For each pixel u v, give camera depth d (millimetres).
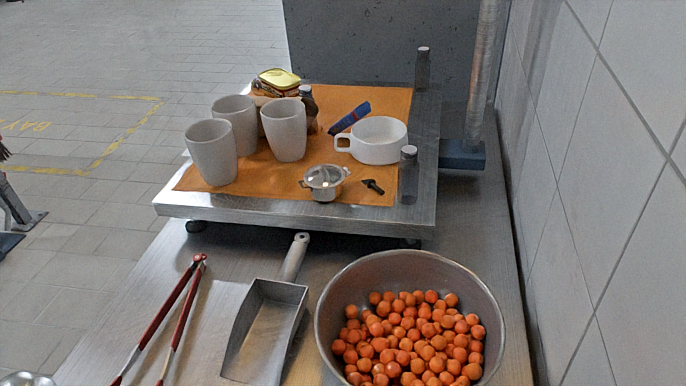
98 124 2489
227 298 703
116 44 3512
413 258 656
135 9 4268
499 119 1111
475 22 1170
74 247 1718
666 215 307
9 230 1764
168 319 677
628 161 372
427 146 873
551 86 637
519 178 816
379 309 630
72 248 1714
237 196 777
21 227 1813
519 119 853
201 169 769
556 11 642
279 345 630
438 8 1161
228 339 605
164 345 642
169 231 833
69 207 1914
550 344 550
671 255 298
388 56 1260
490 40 744
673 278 294
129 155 2219
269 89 963
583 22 517
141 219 1829
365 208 735
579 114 505
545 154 641
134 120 2506
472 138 862
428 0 1153
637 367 332
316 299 693
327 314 599
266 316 670
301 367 604
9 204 1757
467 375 546
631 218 359
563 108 570
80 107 2667
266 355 619
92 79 2989
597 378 403
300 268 745
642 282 334
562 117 571
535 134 712
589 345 427
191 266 735
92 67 3157
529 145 750
